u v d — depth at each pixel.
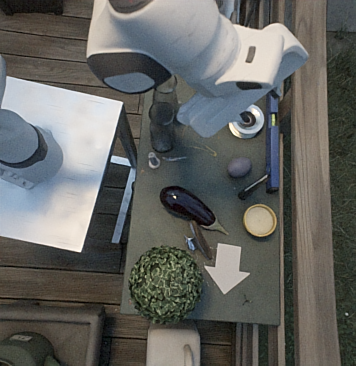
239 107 0.503
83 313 1.185
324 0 0.939
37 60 1.847
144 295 0.637
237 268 0.909
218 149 0.990
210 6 0.329
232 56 0.379
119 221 1.520
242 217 0.944
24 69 1.831
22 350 1.083
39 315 1.162
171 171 0.967
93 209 0.894
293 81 0.891
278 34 0.375
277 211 0.953
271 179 0.922
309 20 0.923
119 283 1.587
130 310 0.871
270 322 0.881
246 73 0.381
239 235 0.932
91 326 1.162
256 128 0.969
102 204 1.674
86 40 1.900
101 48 0.367
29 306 1.257
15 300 1.549
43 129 0.929
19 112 0.948
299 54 0.444
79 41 1.890
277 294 0.899
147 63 0.357
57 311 1.192
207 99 0.475
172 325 1.184
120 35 0.336
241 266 0.912
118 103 0.970
